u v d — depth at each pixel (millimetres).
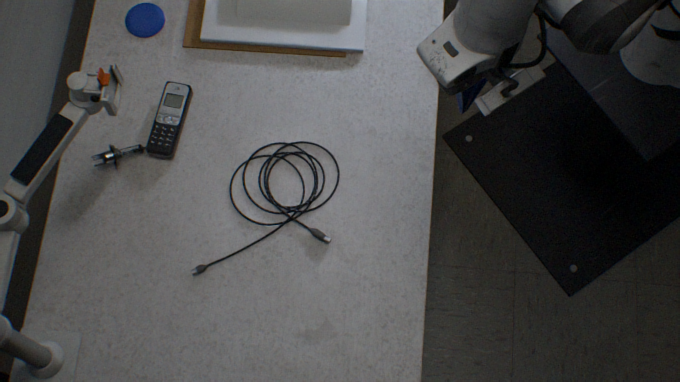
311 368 1468
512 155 2395
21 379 1445
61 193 1567
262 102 1637
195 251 1534
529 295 2272
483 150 2398
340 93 1647
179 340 1480
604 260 2296
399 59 1674
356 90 1649
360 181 1586
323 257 1535
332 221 1558
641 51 1775
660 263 2309
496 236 2326
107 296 1504
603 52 1025
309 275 1523
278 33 1669
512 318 2250
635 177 2379
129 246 1535
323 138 1614
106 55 1665
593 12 992
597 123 2089
